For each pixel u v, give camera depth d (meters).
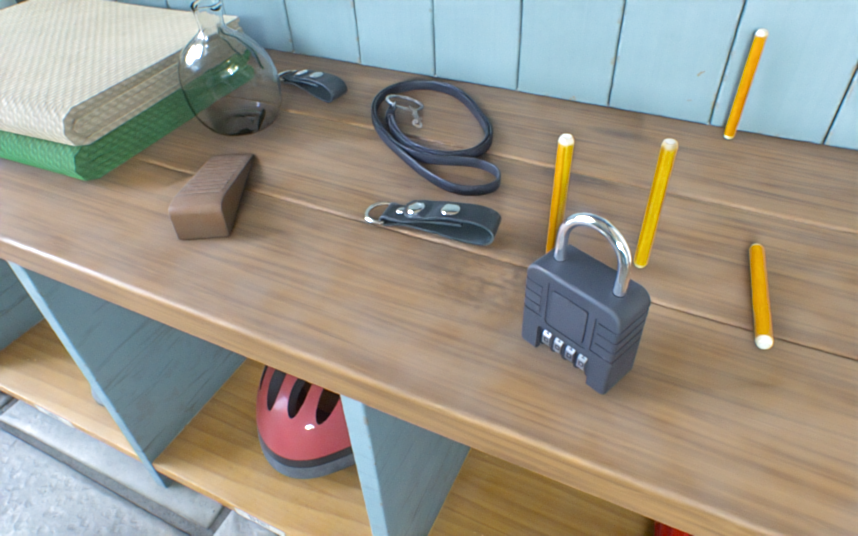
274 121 0.615
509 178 0.520
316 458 0.698
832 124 0.532
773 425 0.327
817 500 0.295
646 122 0.589
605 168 0.527
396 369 0.365
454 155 0.535
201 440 0.792
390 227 0.474
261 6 0.724
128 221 0.489
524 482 0.734
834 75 0.506
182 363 0.772
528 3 0.582
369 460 0.468
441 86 0.647
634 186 0.508
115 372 0.675
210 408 0.831
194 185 0.482
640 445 0.320
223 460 0.769
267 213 0.491
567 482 0.332
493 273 0.428
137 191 0.523
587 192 0.501
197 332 0.422
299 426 0.688
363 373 0.363
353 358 0.372
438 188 0.512
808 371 0.354
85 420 0.822
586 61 0.592
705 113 0.573
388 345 0.379
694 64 0.550
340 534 0.692
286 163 0.551
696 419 0.331
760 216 0.470
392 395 0.357
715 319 0.390
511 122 0.596
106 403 0.687
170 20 0.654
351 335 0.387
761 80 0.533
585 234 0.459
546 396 0.346
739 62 0.532
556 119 0.598
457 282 0.422
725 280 0.416
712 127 0.578
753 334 0.377
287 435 0.691
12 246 0.475
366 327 0.392
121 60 0.569
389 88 0.641
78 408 0.837
